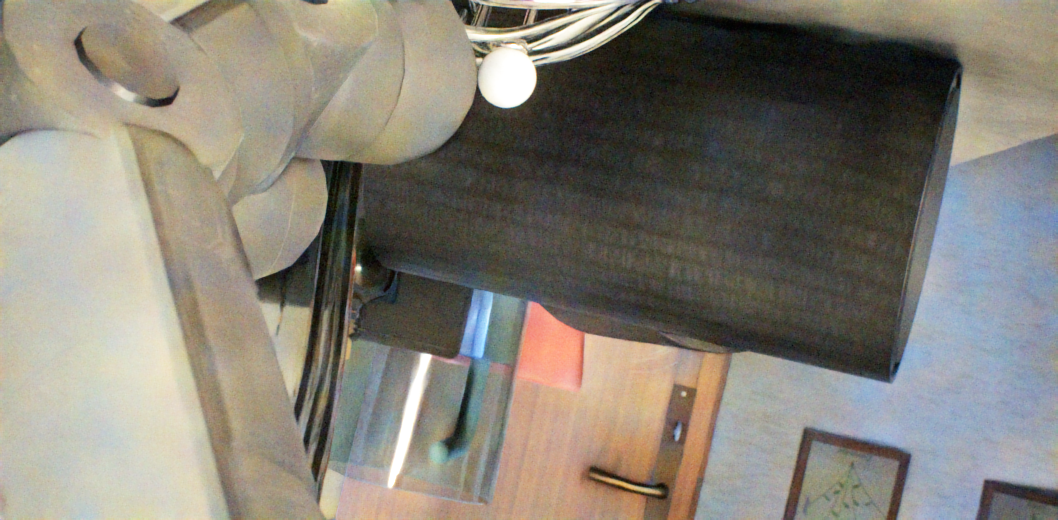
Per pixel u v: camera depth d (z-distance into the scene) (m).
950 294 3.009
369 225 0.413
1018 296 3.007
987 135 0.470
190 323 0.095
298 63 0.128
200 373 0.092
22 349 0.094
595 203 0.386
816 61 0.384
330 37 0.131
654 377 2.840
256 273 0.162
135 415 0.089
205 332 0.095
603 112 0.386
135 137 0.104
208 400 0.091
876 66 0.382
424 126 0.145
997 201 3.011
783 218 0.372
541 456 2.845
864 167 0.367
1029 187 3.011
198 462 0.088
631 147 0.382
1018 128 0.451
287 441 0.093
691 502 2.833
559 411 2.846
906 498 3.002
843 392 3.008
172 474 0.087
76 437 0.088
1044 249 3.008
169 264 0.097
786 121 0.374
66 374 0.091
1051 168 3.011
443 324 0.884
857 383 3.008
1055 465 3.000
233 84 0.119
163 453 0.088
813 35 0.401
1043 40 0.355
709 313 0.390
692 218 0.379
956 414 3.004
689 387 2.835
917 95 0.373
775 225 0.373
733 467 3.007
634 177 0.382
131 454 0.087
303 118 0.130
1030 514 2.990
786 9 0.382
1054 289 3.006
